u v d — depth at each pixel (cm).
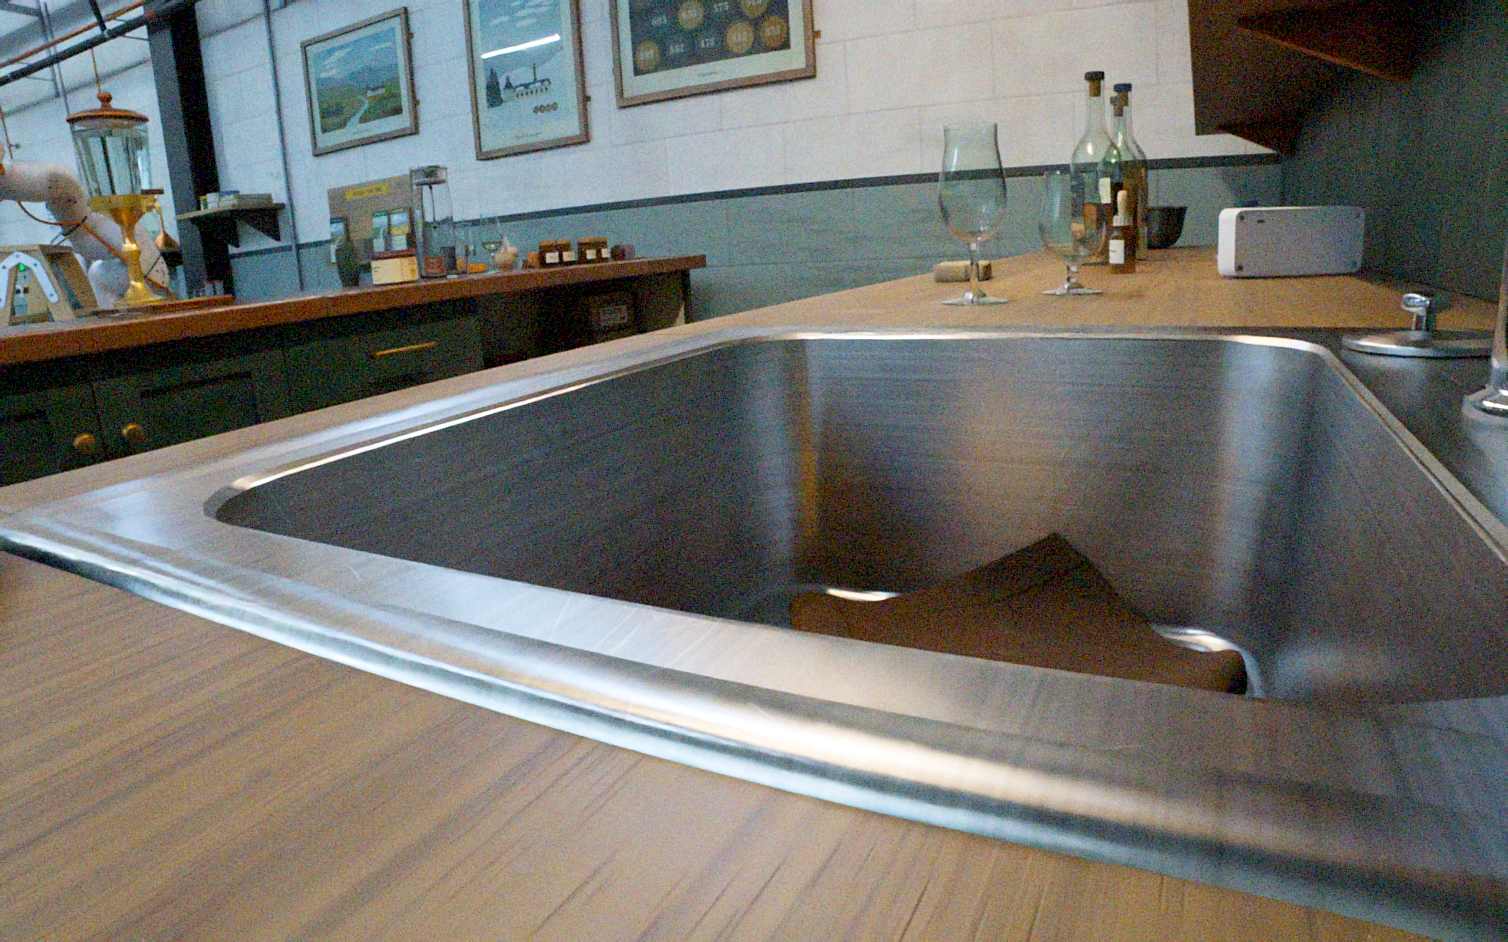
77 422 122.8
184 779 10.9
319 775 10.9
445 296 184.8
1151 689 11.3
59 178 163.5
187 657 14.6
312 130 376.3
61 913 8.5
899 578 56.5
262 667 14.1
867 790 9.9
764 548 58.1
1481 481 18.5
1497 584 15.1
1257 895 7.8
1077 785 9.2
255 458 29.9
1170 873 8.2
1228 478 45.8
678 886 8.7
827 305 80.6
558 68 307.2
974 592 53.4
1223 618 46.6
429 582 17.1
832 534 58.3
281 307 150.0
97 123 153.5
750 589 57.3
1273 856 7.9
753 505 57.3
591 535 43.2
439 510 34.7
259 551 19.6
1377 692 21.8
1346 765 9.2
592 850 9.4
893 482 55.6
